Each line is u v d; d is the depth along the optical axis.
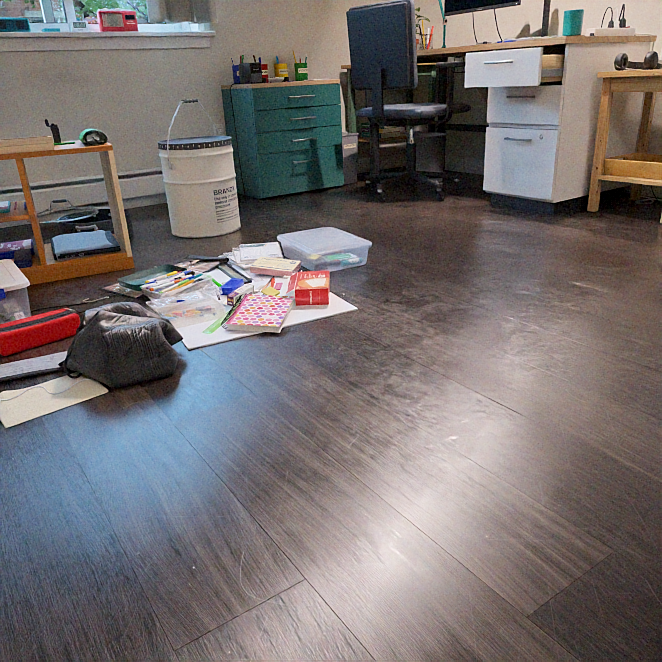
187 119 3.441
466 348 1.479
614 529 0.882
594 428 1.128
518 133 2.750
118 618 0.776
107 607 0.793
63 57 3.002
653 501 0.933
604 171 2.693
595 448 1.070
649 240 2.290
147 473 1.063
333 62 3.856
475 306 1.738
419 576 0.817
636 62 2.595
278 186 3.454
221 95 3.510
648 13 2.830
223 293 1.913
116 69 3.154
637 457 1.040
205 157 2.545
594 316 1.627
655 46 2.842
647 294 1.762
